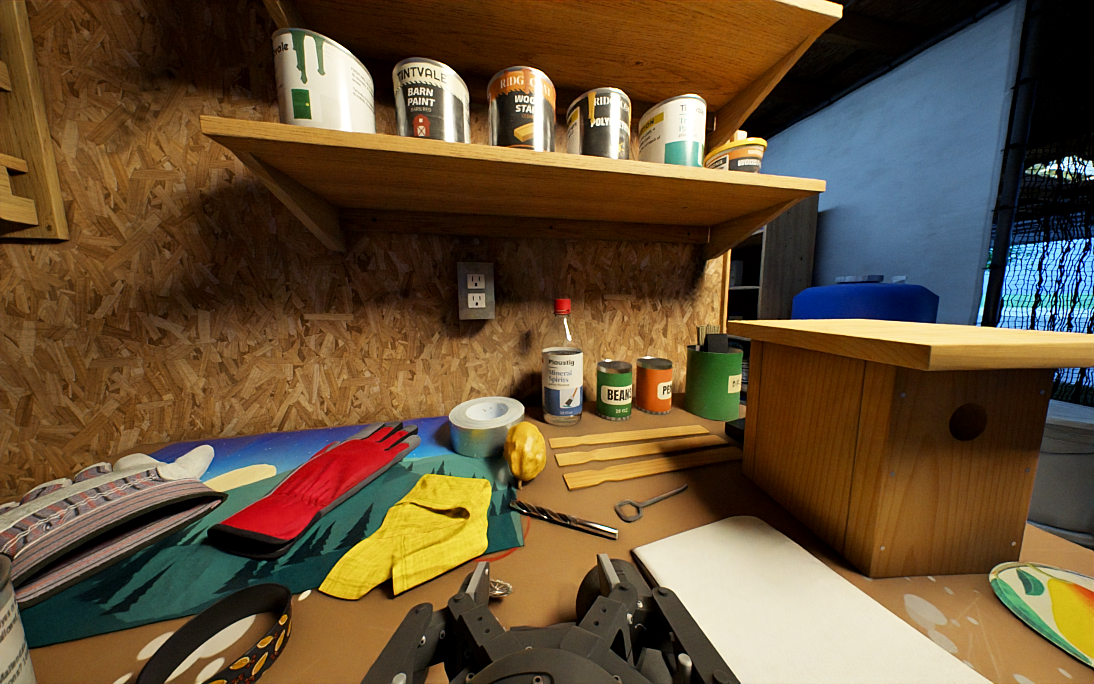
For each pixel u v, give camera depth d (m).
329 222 0.455
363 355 0.535
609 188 0.415
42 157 0.405
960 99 1.207
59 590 0.220
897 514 0.222
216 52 0.443
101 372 0.453
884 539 0.224
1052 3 1.018
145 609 0.209
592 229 0.586
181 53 0.435
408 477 0.362
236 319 0.485
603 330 0.638
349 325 0.524
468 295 0.515
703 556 0.238
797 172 1.841
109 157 0.429
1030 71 1.037
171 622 0.202
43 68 0.404
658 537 0.269
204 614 0.188
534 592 0.220
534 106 0.360
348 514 0.298
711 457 0.396
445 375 0.572
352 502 0.316
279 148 0.296
